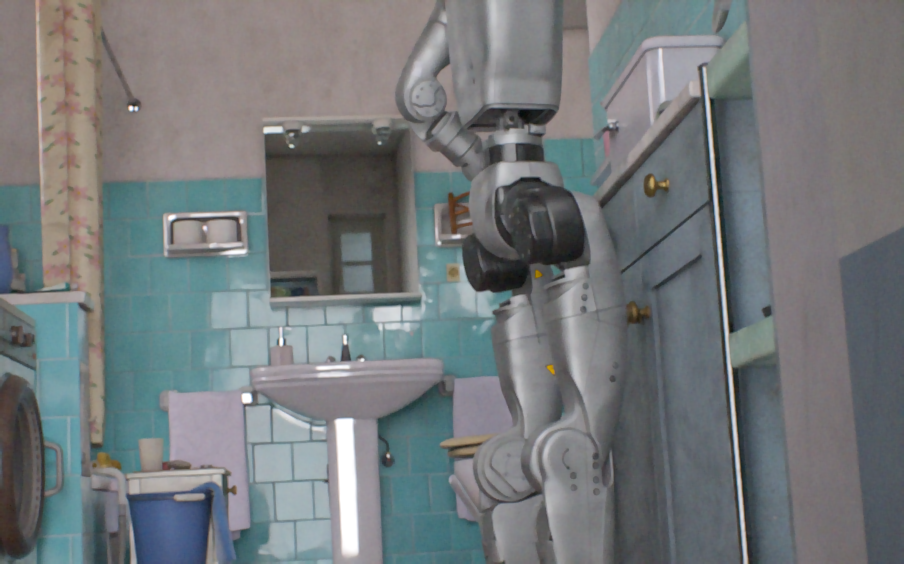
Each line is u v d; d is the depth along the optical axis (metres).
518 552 2.021
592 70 4.376
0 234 3.818
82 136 4.081
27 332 3.610
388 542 5.566
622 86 3.186
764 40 0.868
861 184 0.725
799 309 0.826
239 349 5.623
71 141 4.077
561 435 1.816
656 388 2.112
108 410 5.540
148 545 3.958
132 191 5.675
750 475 1.746
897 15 0.673
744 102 1.817
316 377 5.138
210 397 5.495
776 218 0.860
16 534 3.232
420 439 5.638
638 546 2.314
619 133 3.236
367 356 5.666
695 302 1.907
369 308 5.696
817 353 0.799
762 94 0.876
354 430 5.306
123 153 5.703
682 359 1.987
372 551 5.251
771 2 0.853
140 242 5.648
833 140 0.761
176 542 3.953
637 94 3.045
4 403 3.237
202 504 4.012
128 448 5.525
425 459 5.628
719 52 1.677
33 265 5.594
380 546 5.265
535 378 2.063
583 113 5.424
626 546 2.406
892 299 0.692
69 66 4.110
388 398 5.229
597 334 1.847
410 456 5.624
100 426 3.978
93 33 4.153
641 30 3.719
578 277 1.854
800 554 0.842
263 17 5.842
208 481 4.045
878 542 0.722
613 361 1.851
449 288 5.739
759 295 1.781
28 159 5.663
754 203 1.798
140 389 5.563
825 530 0.798
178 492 3.955
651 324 2.127
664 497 2.091
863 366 0.733
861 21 0.717
